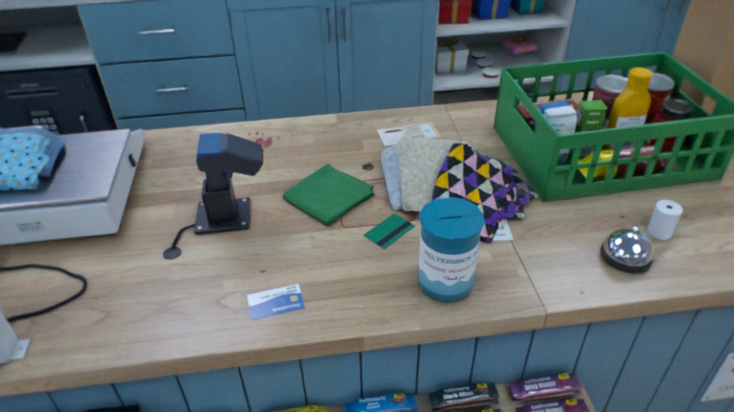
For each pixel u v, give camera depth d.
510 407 1.019
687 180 1.145
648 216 1.075
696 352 1.083
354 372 0.975
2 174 1.002
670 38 2.594
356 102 2.584
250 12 2.271
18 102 2.396
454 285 0.897
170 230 1.072
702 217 1.070
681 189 1.136
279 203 1.127
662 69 1.288
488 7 2.522
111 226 1.041
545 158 1.080
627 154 1.124
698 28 1.267
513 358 1.014
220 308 0.922
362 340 0.880
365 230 1.061
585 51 2.581
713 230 1.042
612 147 1.198
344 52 2.424
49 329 0.896
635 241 0.953
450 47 2.693
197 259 1.010
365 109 2.613
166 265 1.000
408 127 1.336
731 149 1.113
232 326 0.894
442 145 1.158
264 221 1.086
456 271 0.878
